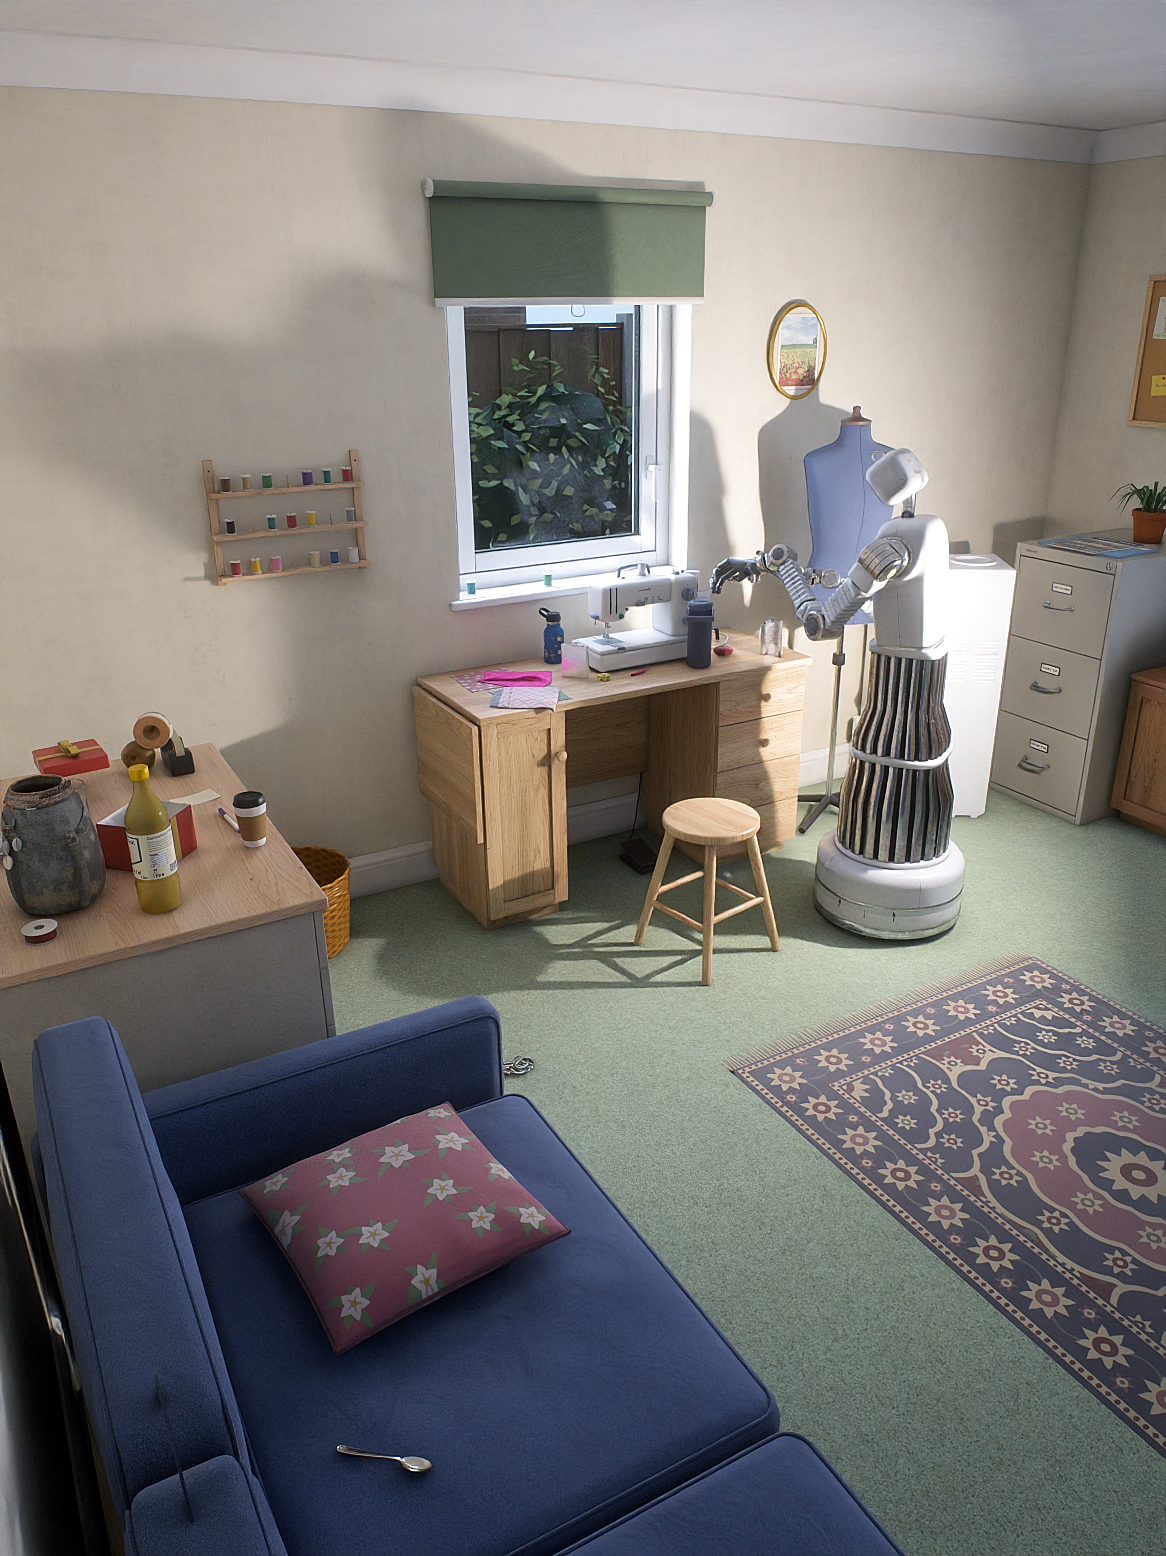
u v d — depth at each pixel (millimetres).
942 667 3398
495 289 3457
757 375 4029
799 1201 2541
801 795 4547
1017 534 4937
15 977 1892
